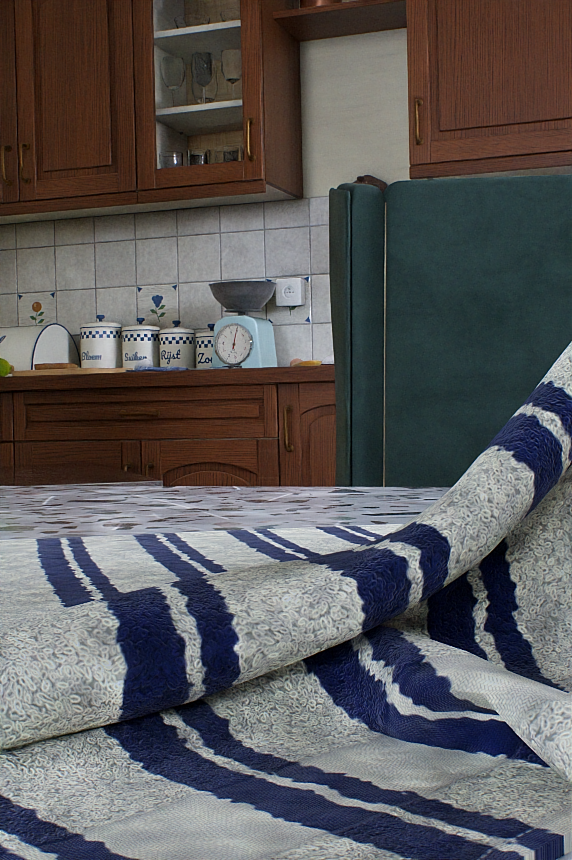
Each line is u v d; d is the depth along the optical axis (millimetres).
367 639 339
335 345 1662
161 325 3867
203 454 3186
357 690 333
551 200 1501
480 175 3389
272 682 334
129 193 3525
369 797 269
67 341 3855
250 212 3751
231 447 3158
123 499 1258
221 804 266
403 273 1532
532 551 408
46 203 3622
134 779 285
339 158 3652
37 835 249
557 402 363
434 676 301
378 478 1595
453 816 255
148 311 3882
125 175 3524
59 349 3804
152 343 3756
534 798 265
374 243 1532
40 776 283
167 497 1273
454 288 1531
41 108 3628
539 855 236
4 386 3360
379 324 1554
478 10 3158
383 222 1527
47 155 3615
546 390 370
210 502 1190
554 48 3093
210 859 234
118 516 1054
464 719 300
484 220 1512
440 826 249
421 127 3216
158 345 3781
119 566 680
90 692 290
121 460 3273
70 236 3974
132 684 294
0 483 2221
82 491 1401
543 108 3107
